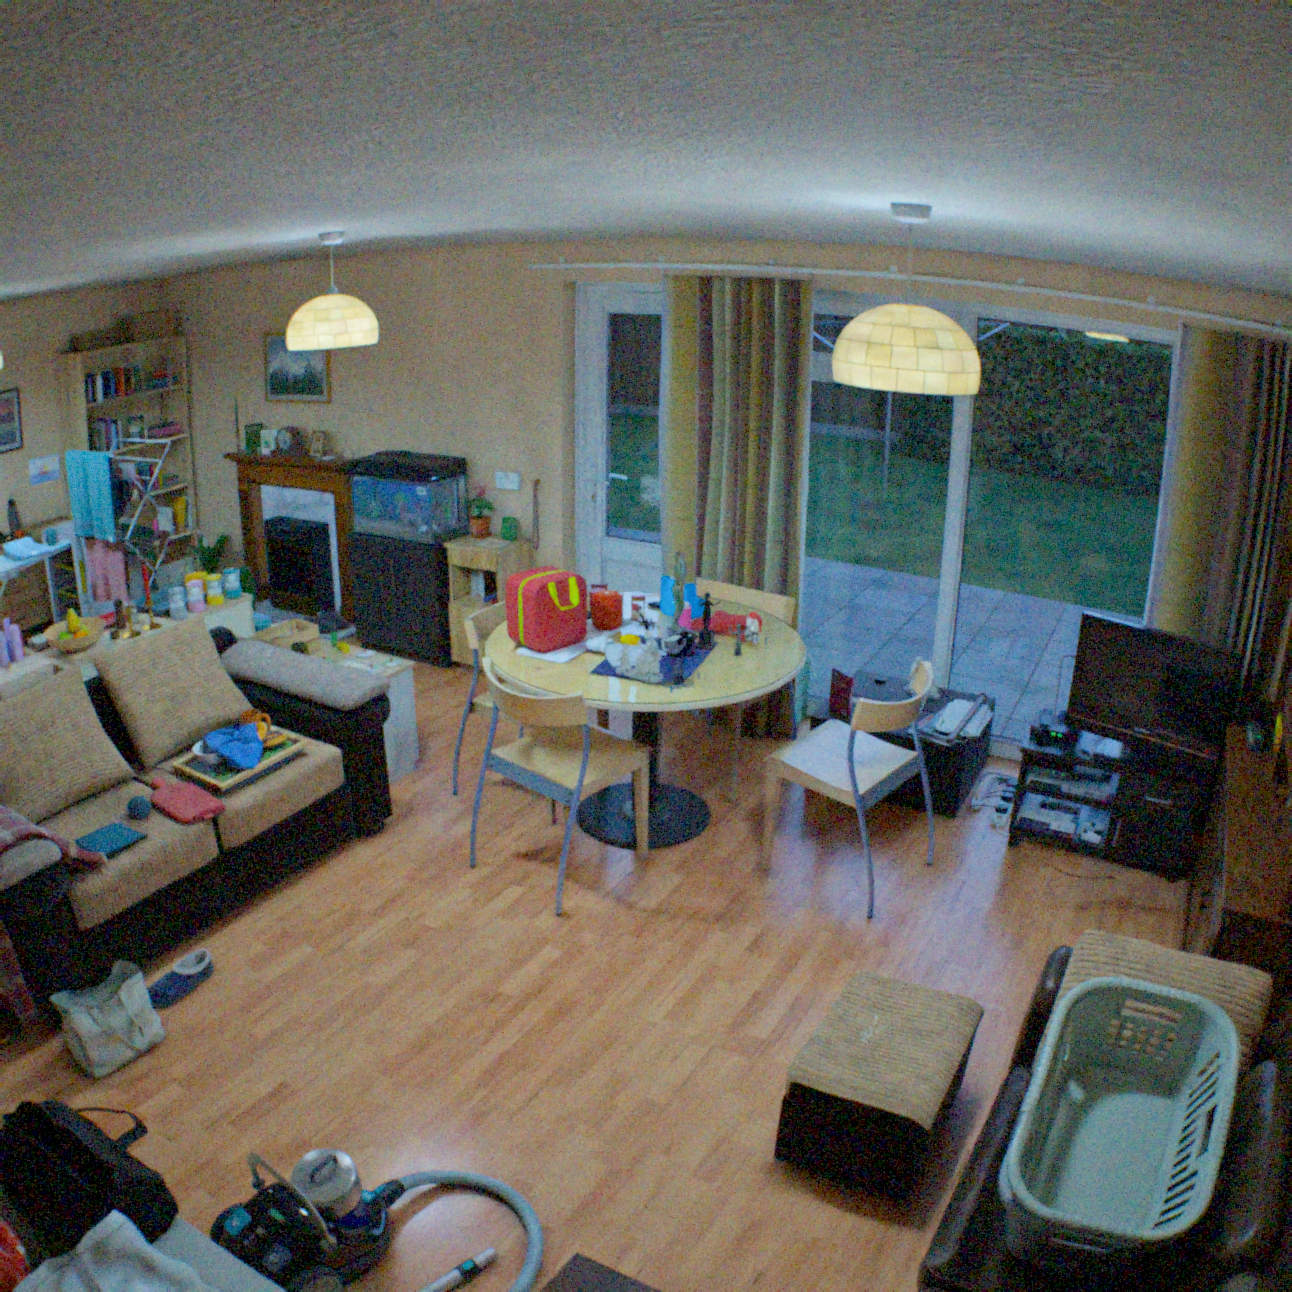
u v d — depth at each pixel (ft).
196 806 10.711
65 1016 8.377
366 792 13.035
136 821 10.556
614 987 10.614
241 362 20.768
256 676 13.067
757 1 1.620
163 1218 4.470
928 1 1.501
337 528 20.129
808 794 14.627
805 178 5.041
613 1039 9.831
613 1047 9.718
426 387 18.451
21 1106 4.561
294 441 19.960
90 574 17.089
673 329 15.172
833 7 1.621
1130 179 3.423
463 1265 6.902
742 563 15.709
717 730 16.595
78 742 10.794
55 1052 8.796
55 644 12.027
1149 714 11.887
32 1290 3.404
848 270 13.678
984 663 19.445
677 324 15.112
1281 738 9.522
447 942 11.263
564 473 17.656
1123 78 1.815
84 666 12.092
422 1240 7.292
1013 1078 7.886
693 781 14.985
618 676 12.002
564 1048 9.686
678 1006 10.329
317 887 12.151
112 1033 8.577
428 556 18.082
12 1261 3.595
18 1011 8.665
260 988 10.241
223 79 2.019
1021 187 4.366
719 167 4.708
